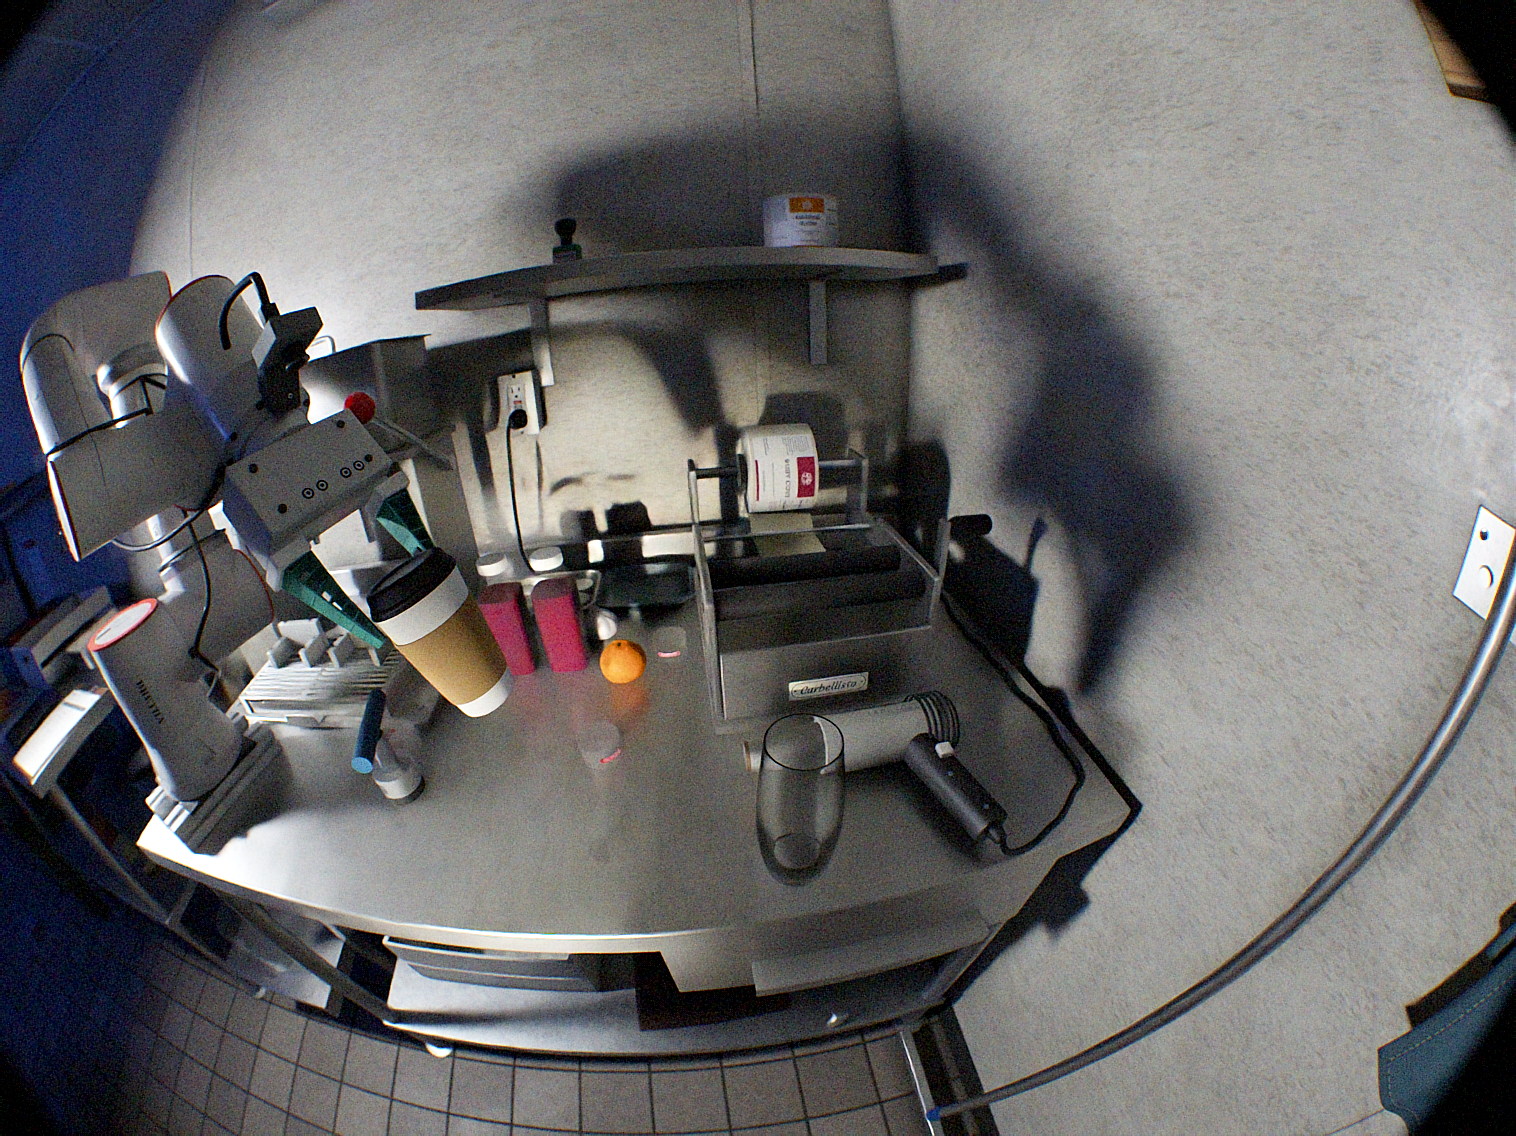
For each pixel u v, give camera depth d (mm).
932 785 426
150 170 375
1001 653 646
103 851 373
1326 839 165
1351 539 176
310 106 477
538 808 459
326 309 683
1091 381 446
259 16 291
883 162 709
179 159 404
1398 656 132
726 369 856
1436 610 100
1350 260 121
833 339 852
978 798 388
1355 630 172
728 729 550
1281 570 245
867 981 774
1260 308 219
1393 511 136
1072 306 445
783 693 549
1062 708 548
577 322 786
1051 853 382
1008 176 475
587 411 856
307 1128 363
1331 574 196
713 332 824
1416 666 114
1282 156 136
